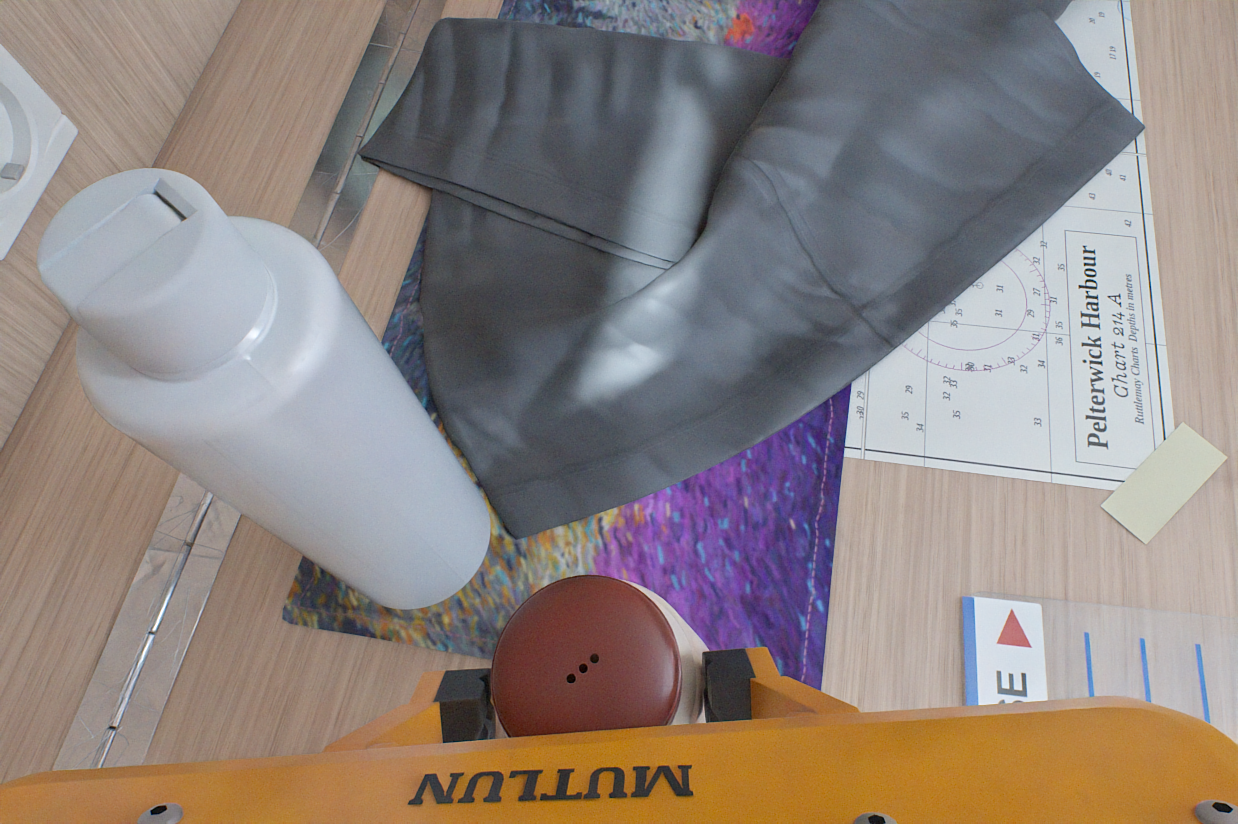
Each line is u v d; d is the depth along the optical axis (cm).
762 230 31.1
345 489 19.2
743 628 27.8
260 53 39.7
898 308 32.4
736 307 31.2
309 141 37.4
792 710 16.7
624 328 30.2
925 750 13.2
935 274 32.9
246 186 36.5
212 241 14.1
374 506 20.5
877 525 29.2
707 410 30.9
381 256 34.7
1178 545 28.5
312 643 28.4
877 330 32.0
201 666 28.3
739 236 30.2
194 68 38.8
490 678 18.9
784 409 30.8
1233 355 31.2
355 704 27.6
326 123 37.8
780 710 17.0
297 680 28.0
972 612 27.6
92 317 13.6
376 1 40.8
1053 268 33.0
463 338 32.4
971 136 35.1
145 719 27.6
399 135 36.9
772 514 29.4
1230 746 13.0
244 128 37.9
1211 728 13.5
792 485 29.8
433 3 40.5
